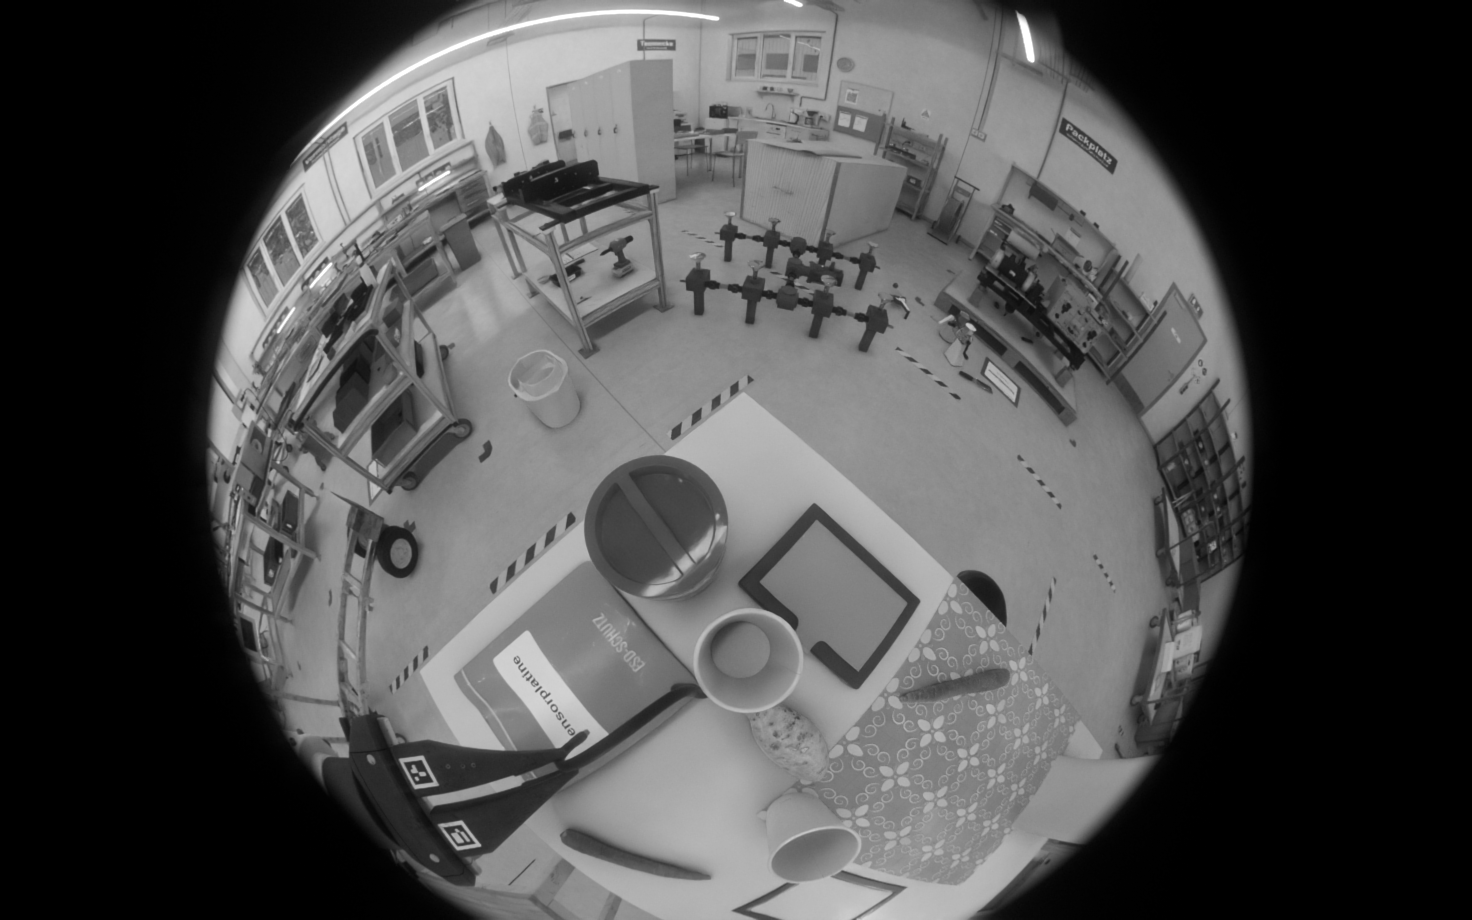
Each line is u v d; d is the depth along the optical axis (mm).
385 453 978
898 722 233
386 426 1119
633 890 104
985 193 2446
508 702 221
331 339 523
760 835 170
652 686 248
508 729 204
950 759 198
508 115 2164
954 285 2106
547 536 1183
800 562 307
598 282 1672
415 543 1039
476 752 80
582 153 2636
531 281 1733
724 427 396
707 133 2734
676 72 3154
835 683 261
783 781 207
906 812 167
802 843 145
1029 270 1590
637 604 294
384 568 821
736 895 111
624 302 1623
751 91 3356
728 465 372
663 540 220
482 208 3095
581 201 1141
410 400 1185
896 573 316
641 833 163
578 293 1619
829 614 282
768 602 289
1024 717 204
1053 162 1236
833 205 1968
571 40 1472
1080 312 1184
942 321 1874
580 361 1641
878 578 300
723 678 243
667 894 106
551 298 1605
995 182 2199
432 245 2693
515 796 73
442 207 2605
